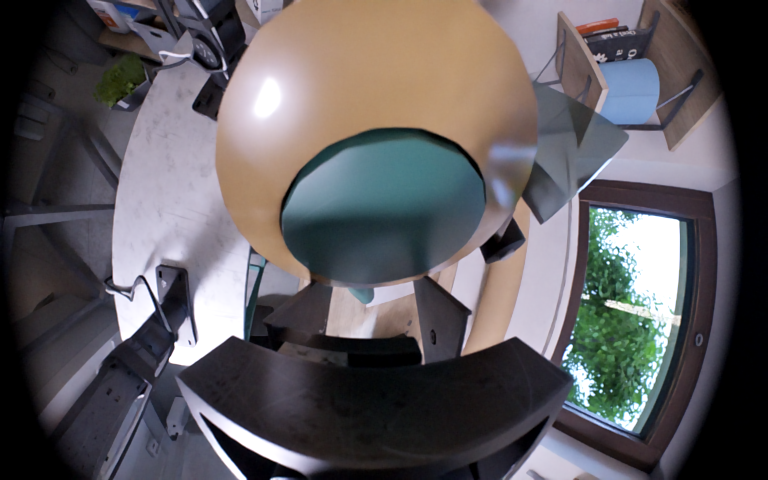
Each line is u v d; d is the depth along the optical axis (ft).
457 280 1.887
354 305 1.091
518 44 0.828
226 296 0.695
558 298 0.766
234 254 0.729
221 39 0.229
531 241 1.141
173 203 0.425
